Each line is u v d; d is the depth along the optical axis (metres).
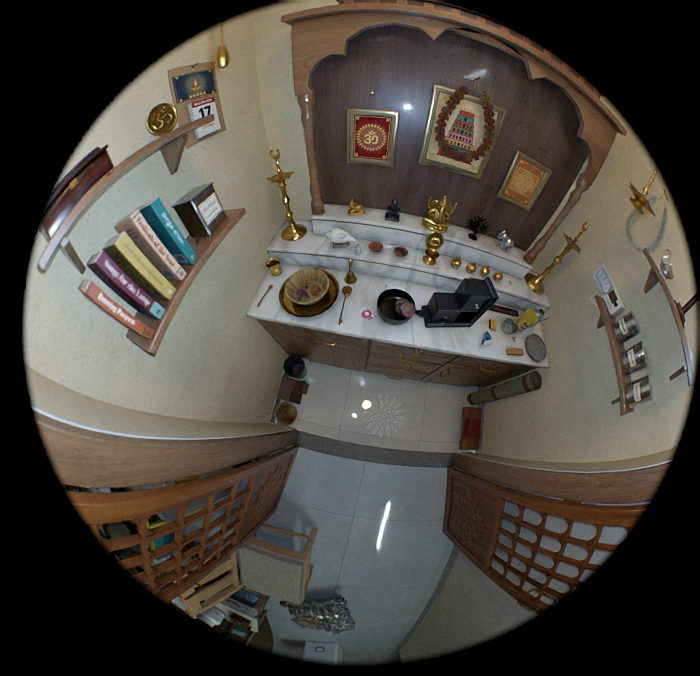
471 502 0.739
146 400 0.313
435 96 0.309
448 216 0.714
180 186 0.297
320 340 0.973
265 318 0.806
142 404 0.296
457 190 0.647
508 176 0.486
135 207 0.191
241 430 0.681
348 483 1.102
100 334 0.172
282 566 0.461
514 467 0.589
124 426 0.167
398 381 1.448
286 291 0.788
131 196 0.165
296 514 0.960
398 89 0.322
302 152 0.608
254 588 0.315
